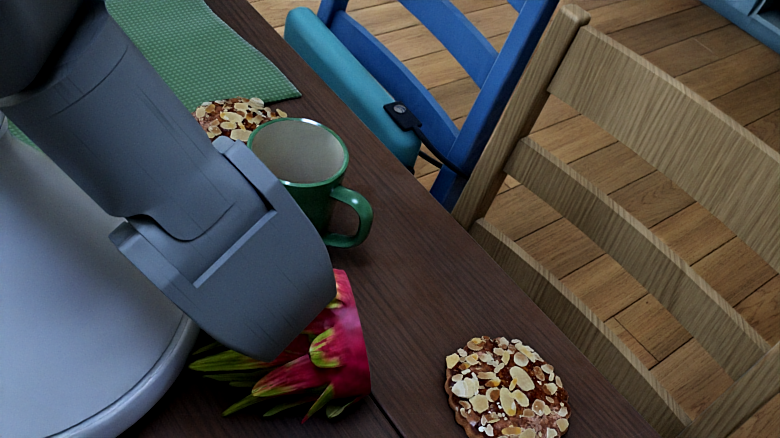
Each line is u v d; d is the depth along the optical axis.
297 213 0.403
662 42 2.603
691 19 2.777
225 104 0.711
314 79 0.796
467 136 0.944
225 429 0.505
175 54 0.770
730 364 0.687
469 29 0.931
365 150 0.734
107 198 0.354
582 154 2.053
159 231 0.369
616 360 0.791
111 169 0.340
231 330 0.401
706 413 0.706
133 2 0.818
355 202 0.567
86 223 0.461
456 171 0.954
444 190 0.996
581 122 2.159
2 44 0.287
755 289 1.825
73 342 0.447
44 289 0.433
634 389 0.780
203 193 0.368
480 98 0.914
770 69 2.637
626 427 0.576
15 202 0.417
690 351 1.639
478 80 0.926
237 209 0.383
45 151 0.339
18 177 0.418
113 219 0.493
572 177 0.771
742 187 0.647
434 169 1.876
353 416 0.532
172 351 0.493
